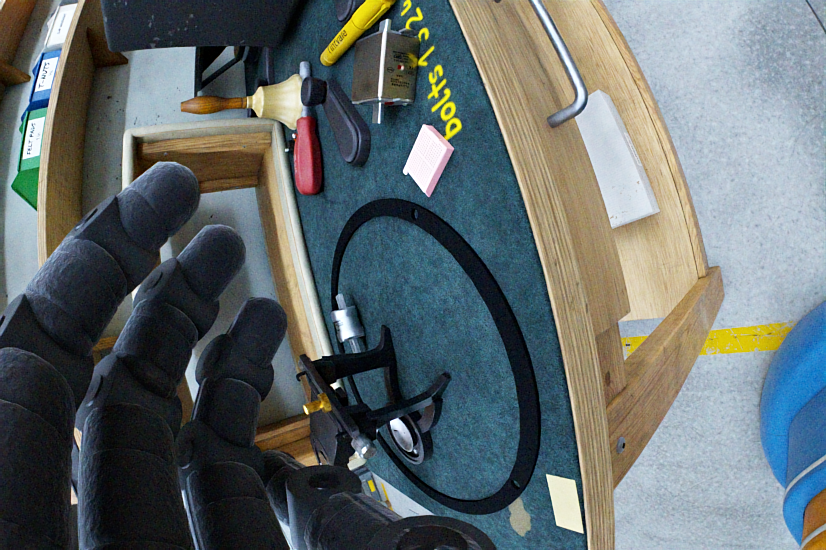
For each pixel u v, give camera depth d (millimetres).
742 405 681
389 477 411
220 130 425
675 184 656
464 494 271
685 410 834
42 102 308
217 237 72
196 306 68
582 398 177
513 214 176
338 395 235
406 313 284
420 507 2561
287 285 544
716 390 748
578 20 707
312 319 457
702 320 489
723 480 718
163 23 259
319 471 75
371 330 347
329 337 468
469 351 228
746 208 621
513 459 212
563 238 187
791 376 467
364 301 346
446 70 189
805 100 414
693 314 449
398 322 298
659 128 644
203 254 70
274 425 643
